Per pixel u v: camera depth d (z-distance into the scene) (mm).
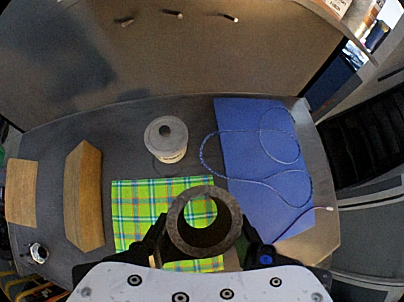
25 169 224
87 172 241
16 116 199
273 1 149
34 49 95
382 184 522
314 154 381
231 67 327
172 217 95
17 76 105
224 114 387
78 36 145
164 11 168
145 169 317
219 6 171
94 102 338
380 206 523
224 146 353
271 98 440
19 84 128
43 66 149
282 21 191
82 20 119
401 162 488
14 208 146
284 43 249
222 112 389
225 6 171
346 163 1472
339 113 1179
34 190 234
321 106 1214
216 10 179
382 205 502
